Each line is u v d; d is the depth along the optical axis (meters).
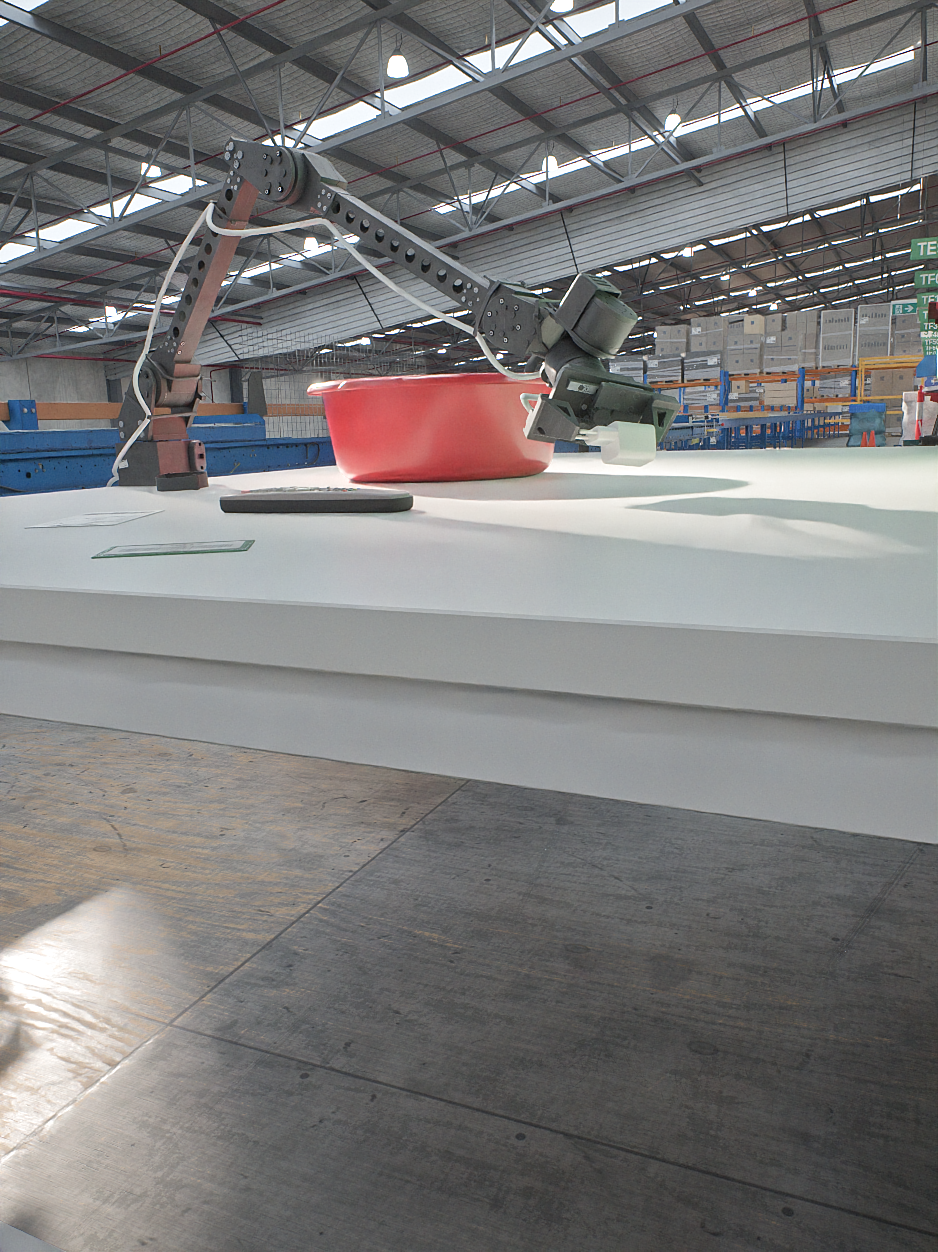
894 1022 1.359
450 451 1.329
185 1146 1.170
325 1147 1.160
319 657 0.461
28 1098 1.264
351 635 0.451
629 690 0.396
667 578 0.490
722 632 0.375
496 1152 1.143
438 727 0.452
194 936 1.656
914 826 0.368
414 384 1.279
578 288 1.045
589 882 1.800
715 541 0.626
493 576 0.516
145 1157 1.154
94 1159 1.154
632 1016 1.393
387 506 0.909
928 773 0.362
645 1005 1.418
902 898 1.701
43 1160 1.155
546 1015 1.402
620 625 0.393
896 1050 1.299
